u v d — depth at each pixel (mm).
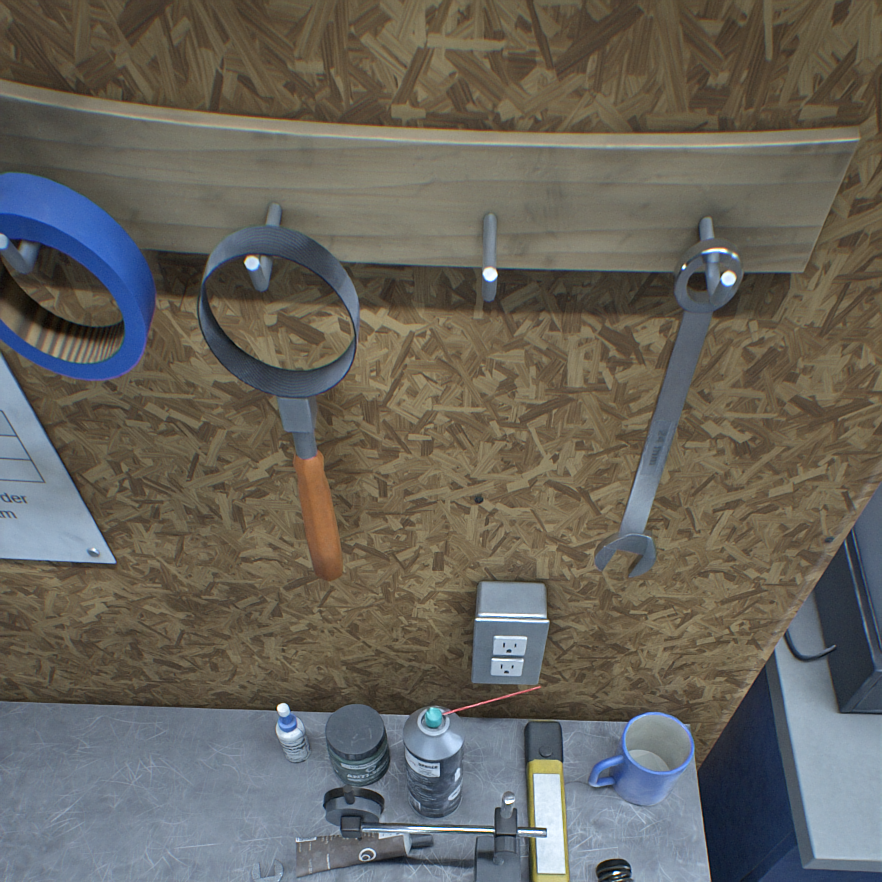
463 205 519
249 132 491
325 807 824
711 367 627
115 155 506
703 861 992
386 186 511
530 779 1008
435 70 475
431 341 612
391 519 772
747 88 482
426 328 604
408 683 1021
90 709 1075
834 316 592
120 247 514
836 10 460
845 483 724
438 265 551
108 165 511
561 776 1011
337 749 957
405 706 1074
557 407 659
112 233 512
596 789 1034
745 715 1176
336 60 474
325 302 589
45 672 1026
